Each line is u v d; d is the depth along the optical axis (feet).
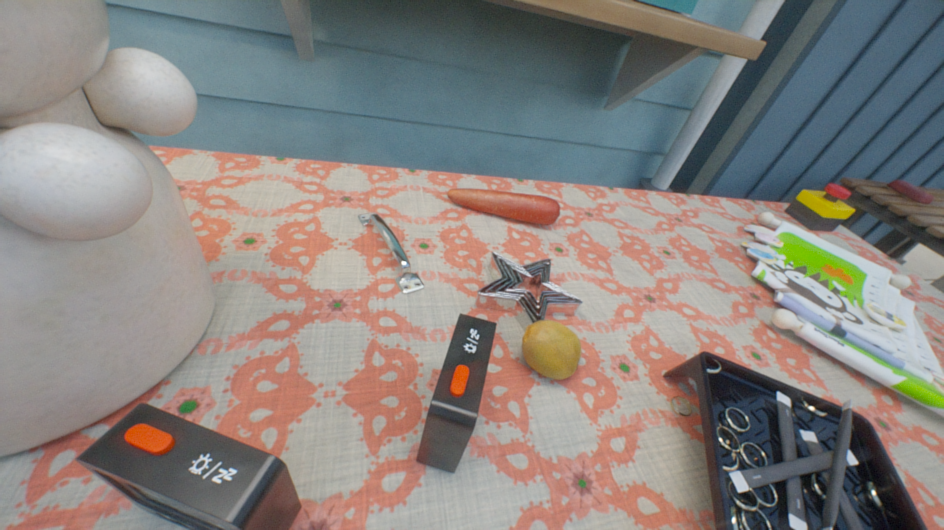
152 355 0.778
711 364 1.094
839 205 2.318
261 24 2.535
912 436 1.228
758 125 4.155
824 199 2.342
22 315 0.555
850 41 3.680
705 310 1.496
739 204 2.439
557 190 2.010
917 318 1.825
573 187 2.082
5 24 0.431
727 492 0.832
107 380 0.714
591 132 3.691
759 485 0.843
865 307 1.666
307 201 1.460
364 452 0.828
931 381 1.344
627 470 0.930
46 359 0.611
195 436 0.554
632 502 0.874
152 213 0.708
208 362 0.902
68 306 0.599
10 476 0.671
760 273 1.682
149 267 0.711
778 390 1.067
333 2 2.552
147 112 0.711
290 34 2.607
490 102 3.271
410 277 1.244
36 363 0.603
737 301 1.594
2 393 0.594
